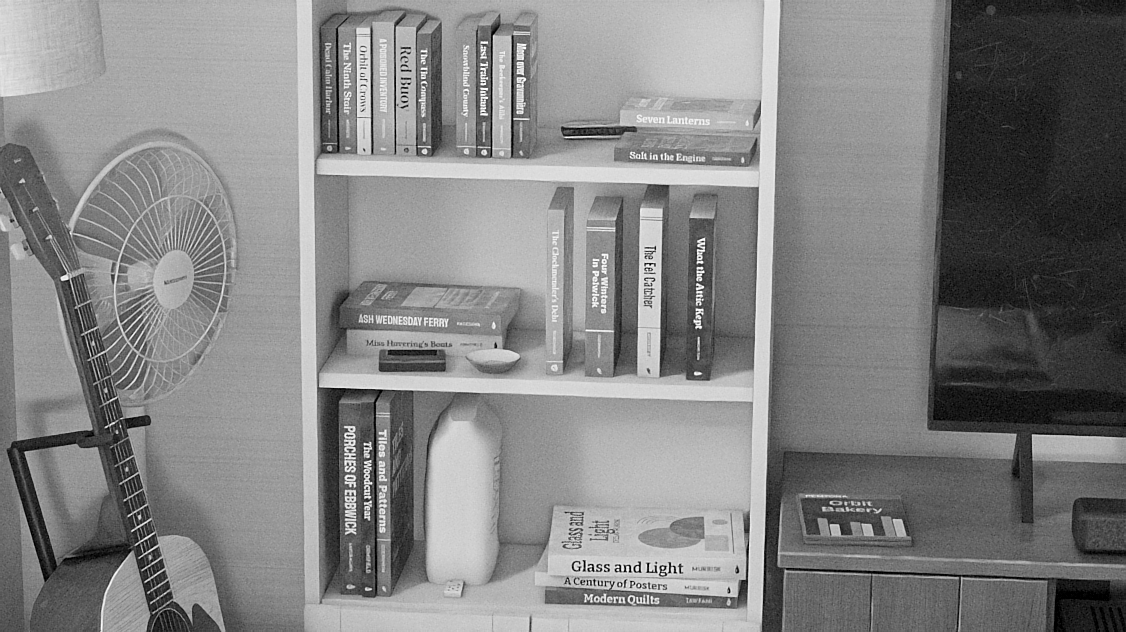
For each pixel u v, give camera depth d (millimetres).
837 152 4001
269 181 4085
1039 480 3907
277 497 4205
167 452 4203
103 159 4099
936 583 3608
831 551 3618
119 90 4071
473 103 3771
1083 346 3770
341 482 3896
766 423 3789
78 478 4226
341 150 3802
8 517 4186
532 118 3807
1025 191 3725
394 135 3790
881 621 3627
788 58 3974
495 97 3760
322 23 3785
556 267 3802
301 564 4228
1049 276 3751
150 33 4047
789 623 3639
